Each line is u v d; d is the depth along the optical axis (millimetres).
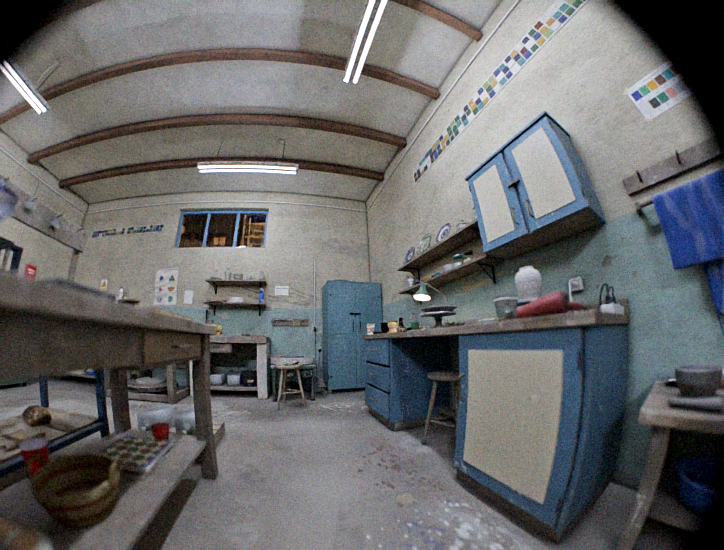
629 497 325
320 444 1403
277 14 857
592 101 435
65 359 232
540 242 906
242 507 716
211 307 3077
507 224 952
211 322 2900
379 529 622
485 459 697
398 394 1627
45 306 169
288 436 1522
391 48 1188
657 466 184
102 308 296
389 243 2968
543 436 487
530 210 806
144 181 2581
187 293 3002
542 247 952
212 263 3138
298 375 2340
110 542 232
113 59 745
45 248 1826
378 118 2048
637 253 461
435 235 1971
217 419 1749
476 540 483
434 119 1727
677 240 267
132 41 682
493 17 661
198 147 2236
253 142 2340
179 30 774
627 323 507
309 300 3430
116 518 308
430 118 1777
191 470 920
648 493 179
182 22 715
